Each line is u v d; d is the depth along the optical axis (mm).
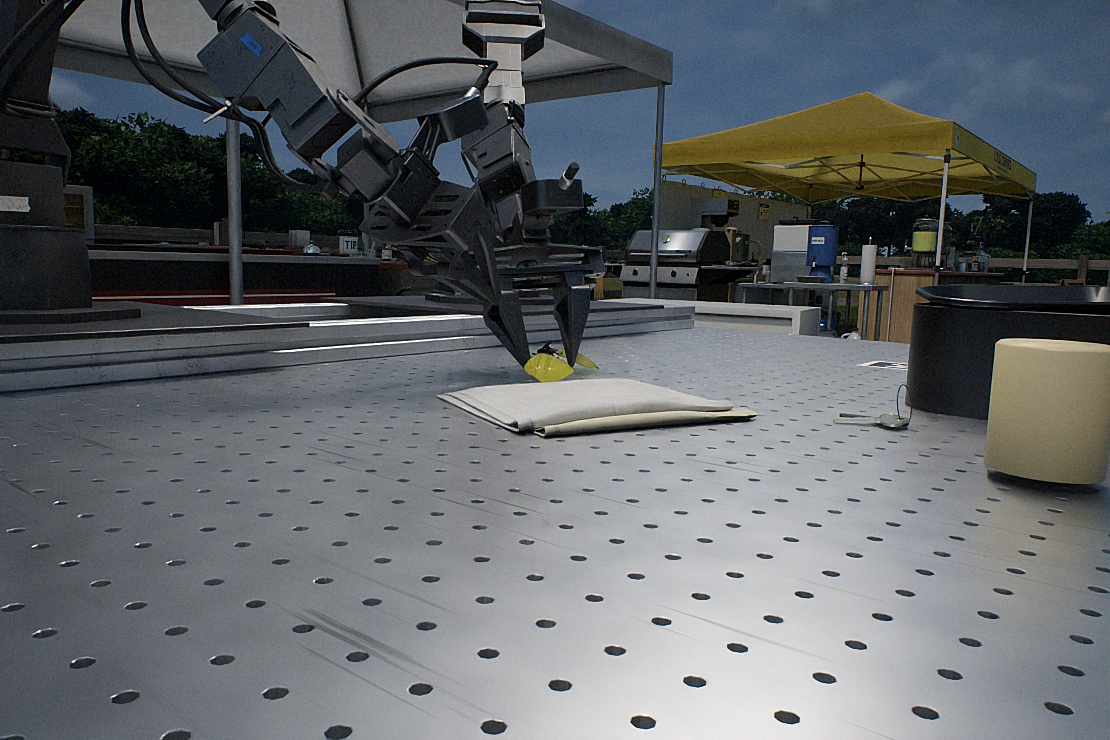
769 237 11385
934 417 612
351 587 268
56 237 713
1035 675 221
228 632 233
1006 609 264
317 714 193
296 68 588
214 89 6167
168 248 3002
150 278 2918
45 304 704
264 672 212
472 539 317
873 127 7379
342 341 850
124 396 607
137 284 2884
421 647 228
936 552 318
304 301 3427
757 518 353
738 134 8772
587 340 1148
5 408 549
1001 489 416
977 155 7792
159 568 279
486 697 203
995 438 426
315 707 196
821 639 239
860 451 490
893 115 8054
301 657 220
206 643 227
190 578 271
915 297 7382
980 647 237
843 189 12040
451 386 698
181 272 3004
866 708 202
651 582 279
